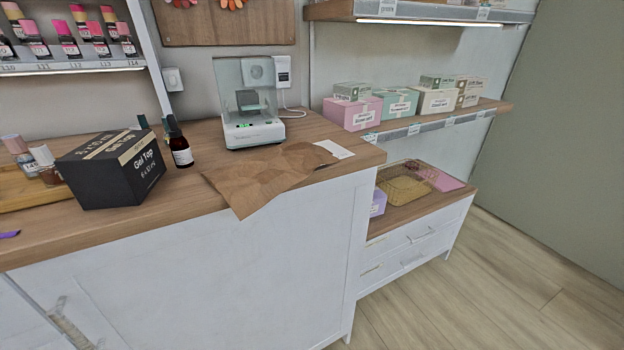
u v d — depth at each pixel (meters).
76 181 0.320
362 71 0.942
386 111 0.858
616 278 1.195
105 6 0.508
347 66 0.901
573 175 1.263
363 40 0.883
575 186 1.265
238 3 0.623
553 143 1.311
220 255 0.458
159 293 0.432
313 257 0.602
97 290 0.374
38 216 0.333
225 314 0.543
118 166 0.319
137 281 0.400
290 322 0.693
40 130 0.570
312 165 0.438
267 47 0.722
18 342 0.350
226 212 0.417
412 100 0.886
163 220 0.352
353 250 0.671
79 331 0.358
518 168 1.491
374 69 0.964
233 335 0.593
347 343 0.981
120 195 0.340
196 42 0.627
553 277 1.261
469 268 1.308
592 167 1.192
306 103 0.890
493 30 1.194
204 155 0.504
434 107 0.936
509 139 1.504
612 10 1.037
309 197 0.496
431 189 1.082
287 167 0.454
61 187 0.358
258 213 0.452
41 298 0.338
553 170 1.335
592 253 1.257
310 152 0.482
